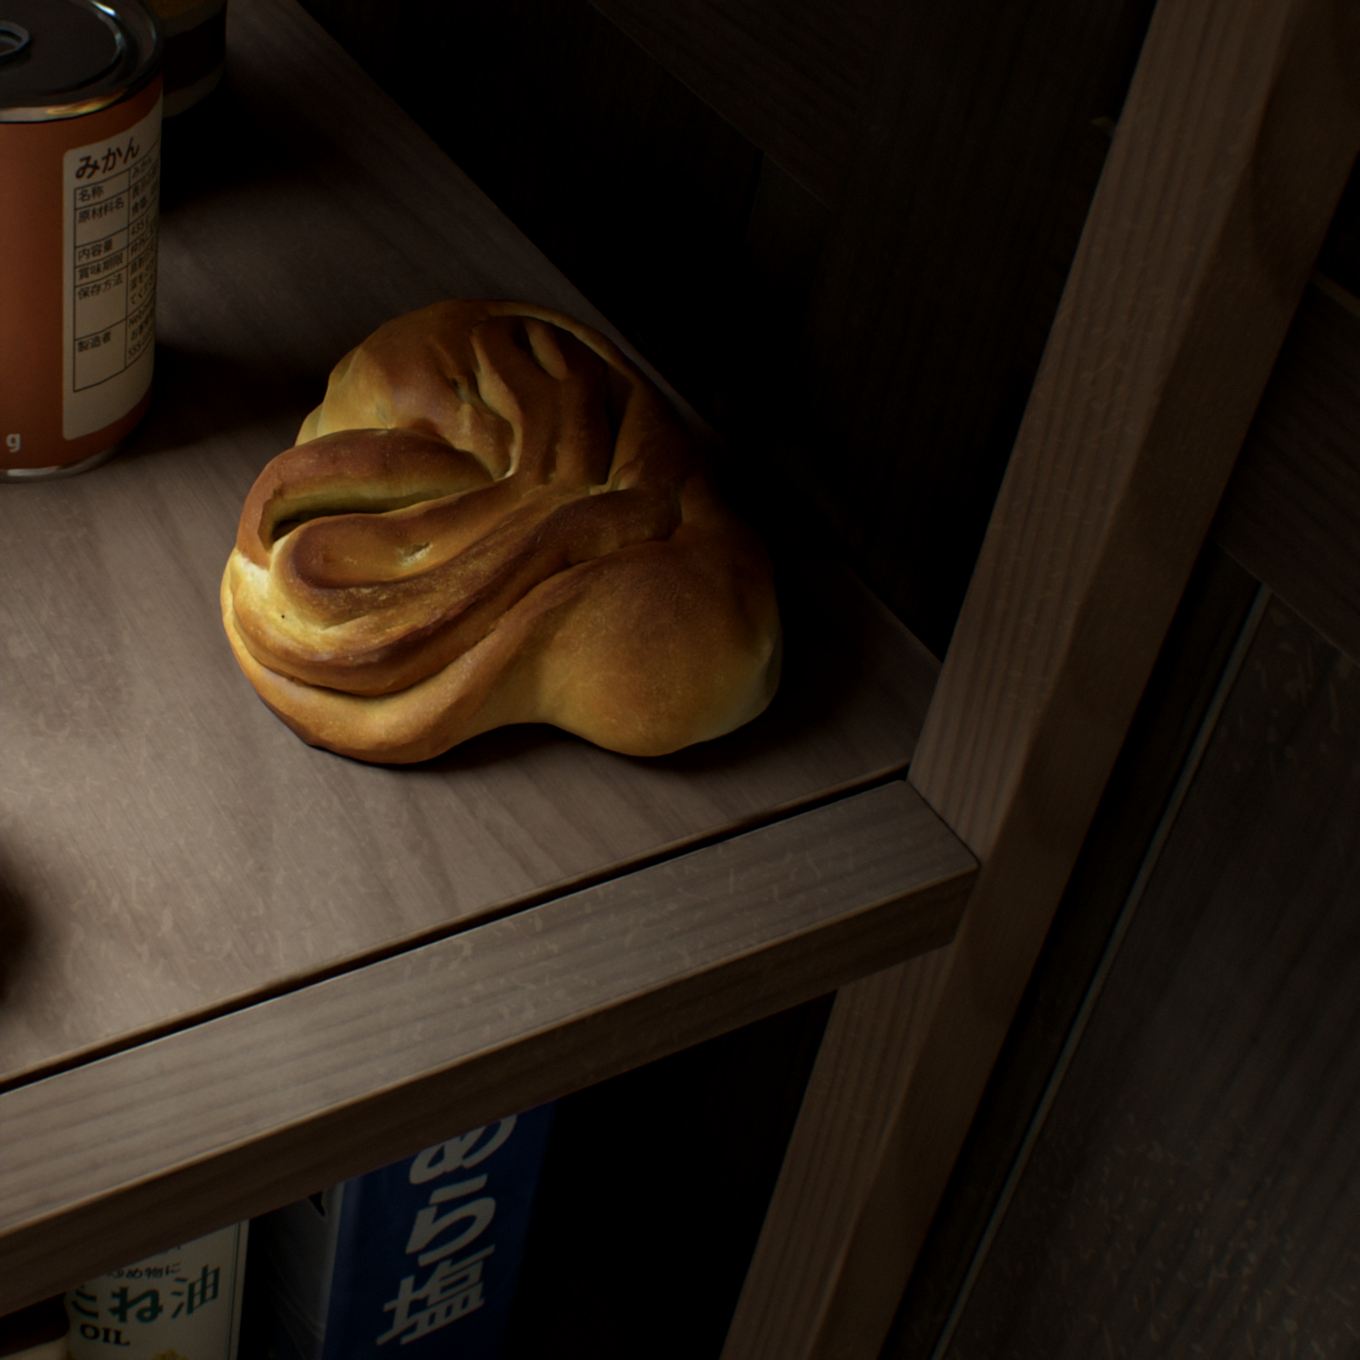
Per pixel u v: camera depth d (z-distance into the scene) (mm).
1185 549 506
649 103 679
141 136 581
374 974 505
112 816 533
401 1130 495
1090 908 586
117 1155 464
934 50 559
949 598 606
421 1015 498
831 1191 647
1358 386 469
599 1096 863
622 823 546
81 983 495
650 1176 834
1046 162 533
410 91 811
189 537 612
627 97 689
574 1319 854
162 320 687
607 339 629
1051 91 527
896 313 595
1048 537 503
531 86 737
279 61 816
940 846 551
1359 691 490
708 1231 804
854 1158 632
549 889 529
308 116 788
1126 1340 613
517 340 609
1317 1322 546
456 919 519
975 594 530
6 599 586
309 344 685
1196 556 510
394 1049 490
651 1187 835
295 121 785
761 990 534
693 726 549
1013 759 531
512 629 543
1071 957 597
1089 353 478
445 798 547
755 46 622
